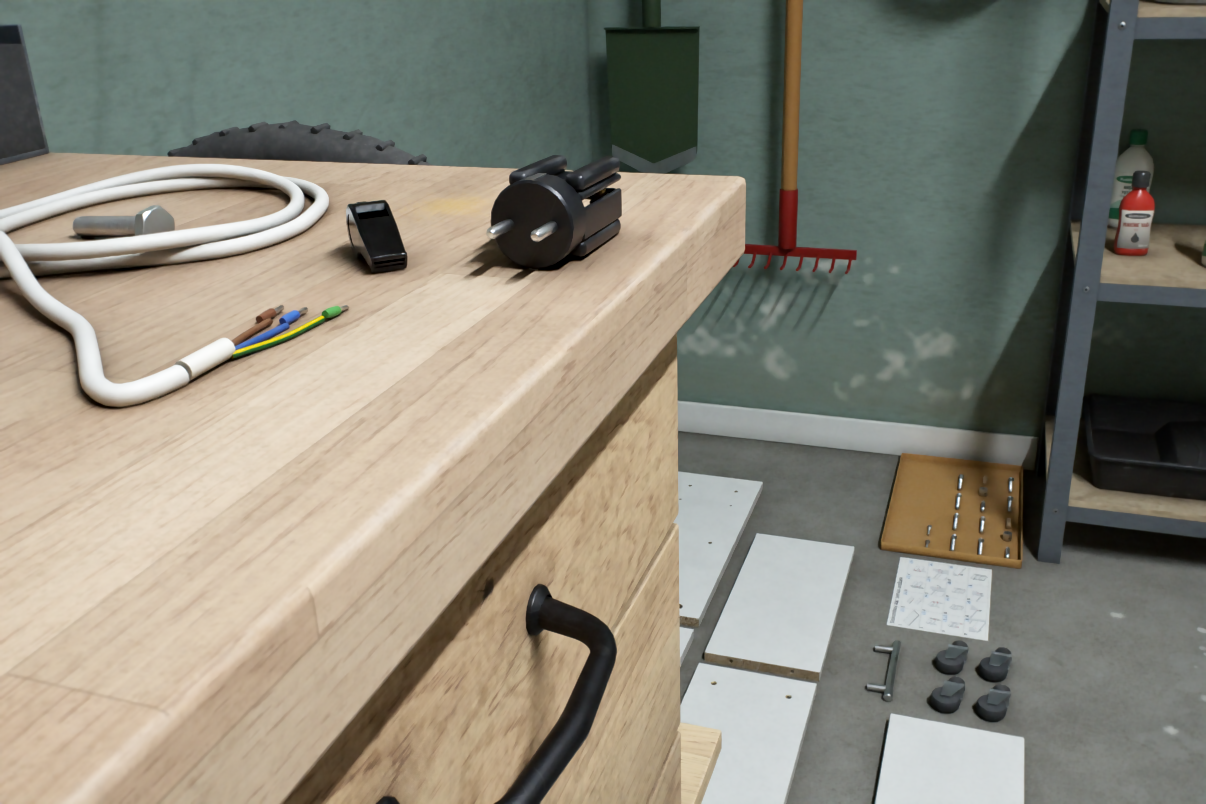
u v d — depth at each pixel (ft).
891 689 5.158
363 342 1.264
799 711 5.001
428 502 0.957
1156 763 4.701
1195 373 6.678
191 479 0.957
